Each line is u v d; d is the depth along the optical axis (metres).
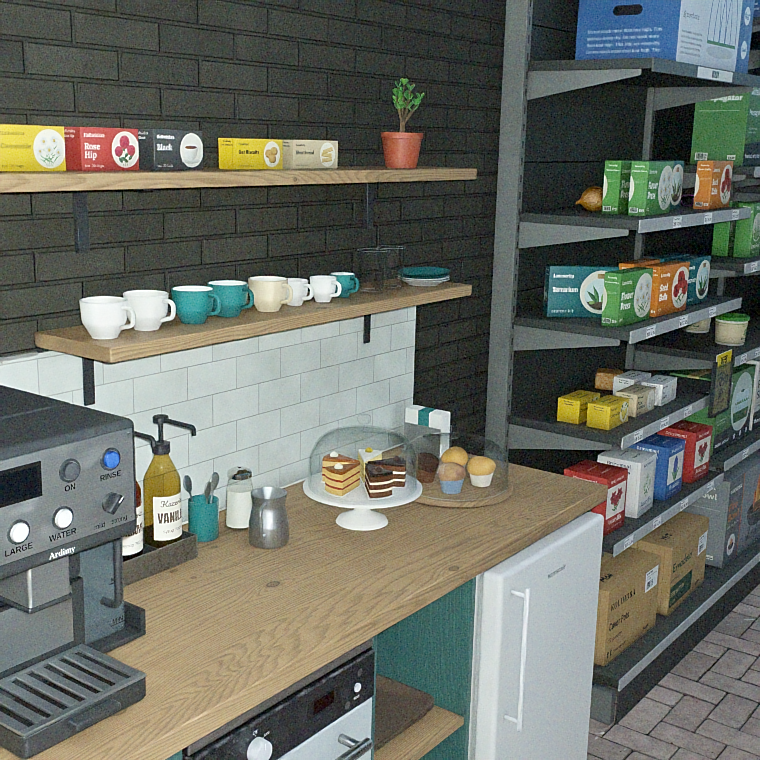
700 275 3.612
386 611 1.946
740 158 3.774
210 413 2.367
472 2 2.966
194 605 1.946
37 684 1.578
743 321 4.045
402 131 2.593
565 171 3.458
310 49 2.462
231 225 2.344
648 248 4.102
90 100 1.997
